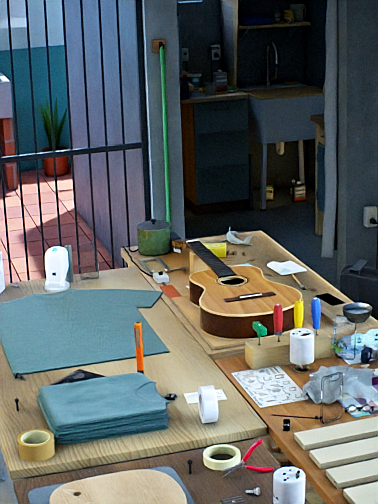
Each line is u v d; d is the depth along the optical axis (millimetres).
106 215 7183
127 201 5914
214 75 7897
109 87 6619
